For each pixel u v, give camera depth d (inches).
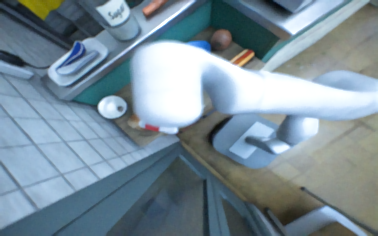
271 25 12.73
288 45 18.19
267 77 4.74
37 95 13.42
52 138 10.48
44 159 8.72
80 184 9.03
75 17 41.64
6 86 11.56
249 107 5.07
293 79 5.22
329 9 11.77
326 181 40.94
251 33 15.26
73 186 8.60
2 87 11.17
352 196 39.82
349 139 40.94
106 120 19.50
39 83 15.38
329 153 41.37
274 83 4.75
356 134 40.80
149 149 21.69
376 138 40.07
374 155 39.83
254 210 39.67
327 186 40.82
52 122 11.85
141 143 18.87
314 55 43.88
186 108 3.76
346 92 5.70
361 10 43.03
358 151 40.42
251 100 4.73
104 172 11.31
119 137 18.05
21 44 20.56
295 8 11.24
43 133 10.28
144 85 3.64
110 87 18.42
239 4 13.24
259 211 40.91
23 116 10.28
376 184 39.27
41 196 7.04
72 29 43.91
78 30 45.11
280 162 42.95
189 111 3.86
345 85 7.25
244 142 33.21
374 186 39.29
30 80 14.65
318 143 41.94
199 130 46.96
